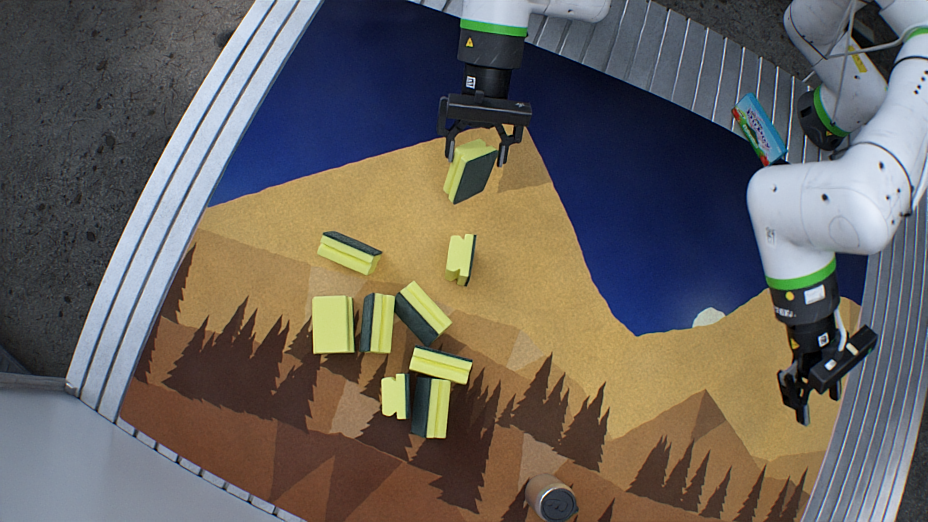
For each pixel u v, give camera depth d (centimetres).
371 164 102.6
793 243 55.6
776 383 94.1
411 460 90.6
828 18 76.8
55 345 174.1
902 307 98.7
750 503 88.7
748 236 101.2
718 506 88.8
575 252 99.6
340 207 100.3
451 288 97.6
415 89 106.4
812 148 107.0
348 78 106.8
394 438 91.4
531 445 91.5
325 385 93.2
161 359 93.2
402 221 100.2
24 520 40.4
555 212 101.3
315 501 88.4
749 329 96.9
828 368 54.2
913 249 102.3
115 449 78.4
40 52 204.2
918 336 97.1
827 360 55.2
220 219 99.5
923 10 50.2
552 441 91.8
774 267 59.3
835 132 100.3
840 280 99.6
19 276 179.5
